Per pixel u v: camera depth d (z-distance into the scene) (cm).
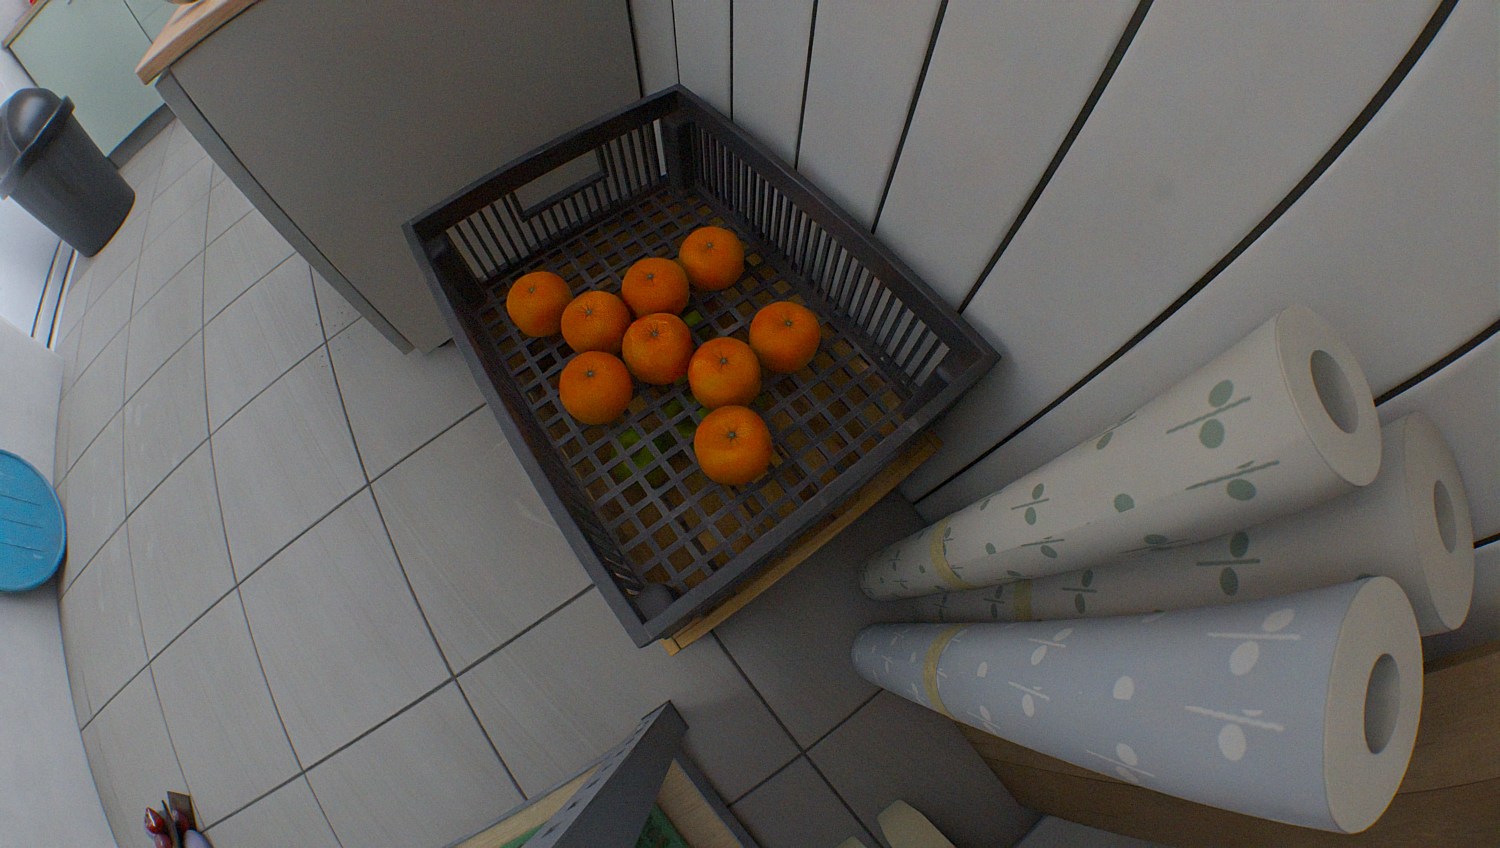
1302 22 8.2
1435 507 8.2
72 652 45.1
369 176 42.0
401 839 43.8
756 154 40.5
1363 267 10.8
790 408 43.5
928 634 35.8
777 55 34.2
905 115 28.6
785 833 46.5
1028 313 29.8
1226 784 8.4
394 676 52.1
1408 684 5.6
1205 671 10.6
